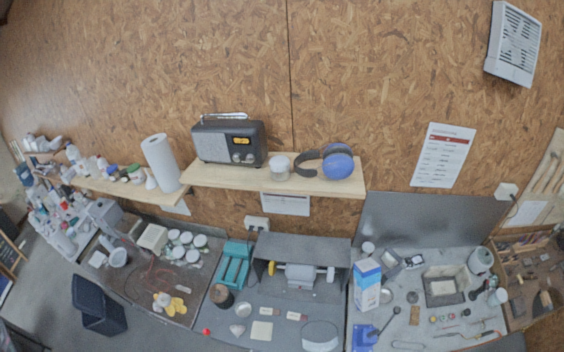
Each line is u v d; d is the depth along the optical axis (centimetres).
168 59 60.3
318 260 82.5
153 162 69.9
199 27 52.6
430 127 60.2
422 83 52.5
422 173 71.7
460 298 71.4
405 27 43.8
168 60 60.6
